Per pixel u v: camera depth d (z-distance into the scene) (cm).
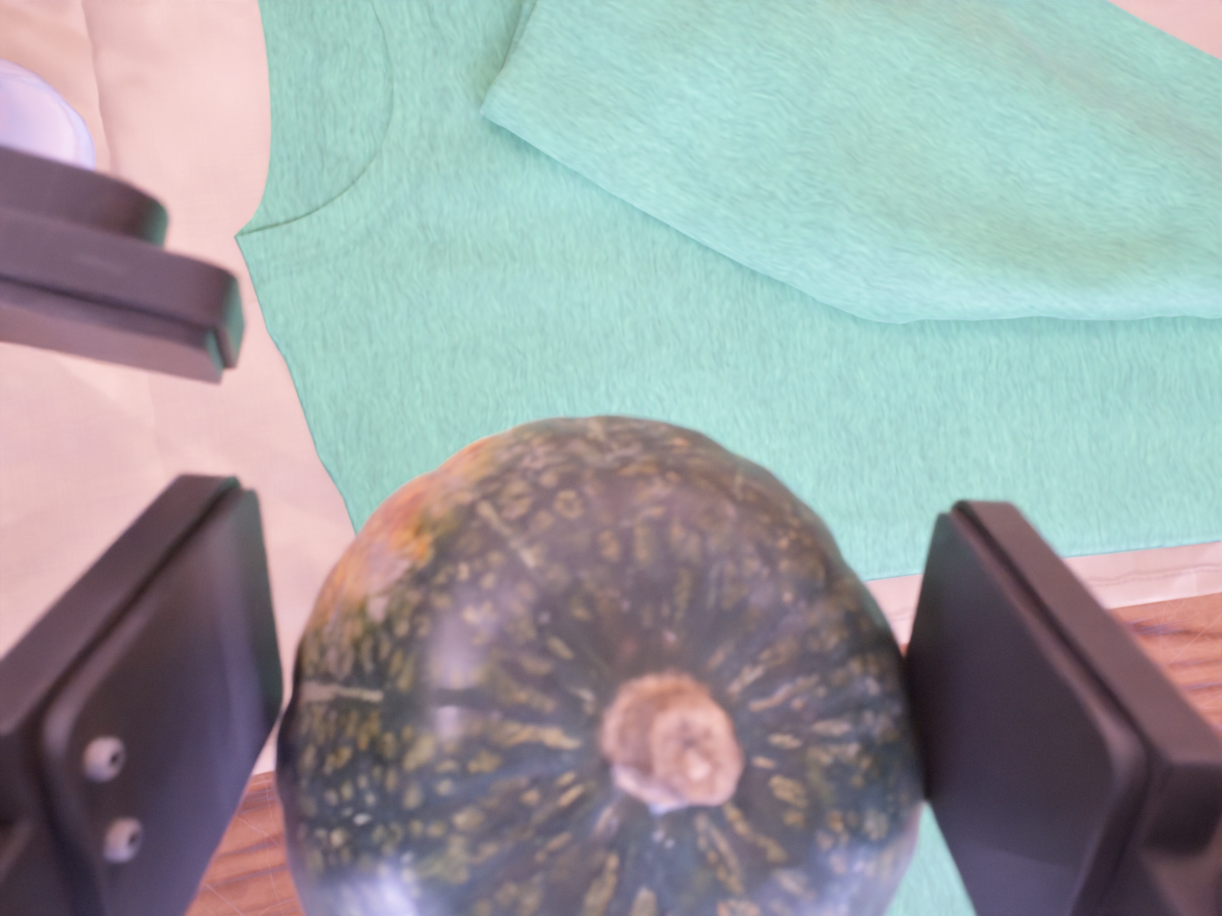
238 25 34.4
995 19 35.0
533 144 33.4
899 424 34.2
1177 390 34.6
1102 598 34.3
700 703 7.5
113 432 33.1
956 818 8.9
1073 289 32.8
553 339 33.8
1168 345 34.7
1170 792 6.2
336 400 33.3
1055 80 34.0
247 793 32.7
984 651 8.4
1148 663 7.0
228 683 8.8
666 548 8.8
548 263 34.0
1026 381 34.4
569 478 9.1
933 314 33.1
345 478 33.2
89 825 6.4
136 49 34.1
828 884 8.4
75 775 6.2
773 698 8.7
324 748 8.5
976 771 8.5
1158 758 6.2
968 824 8.6
